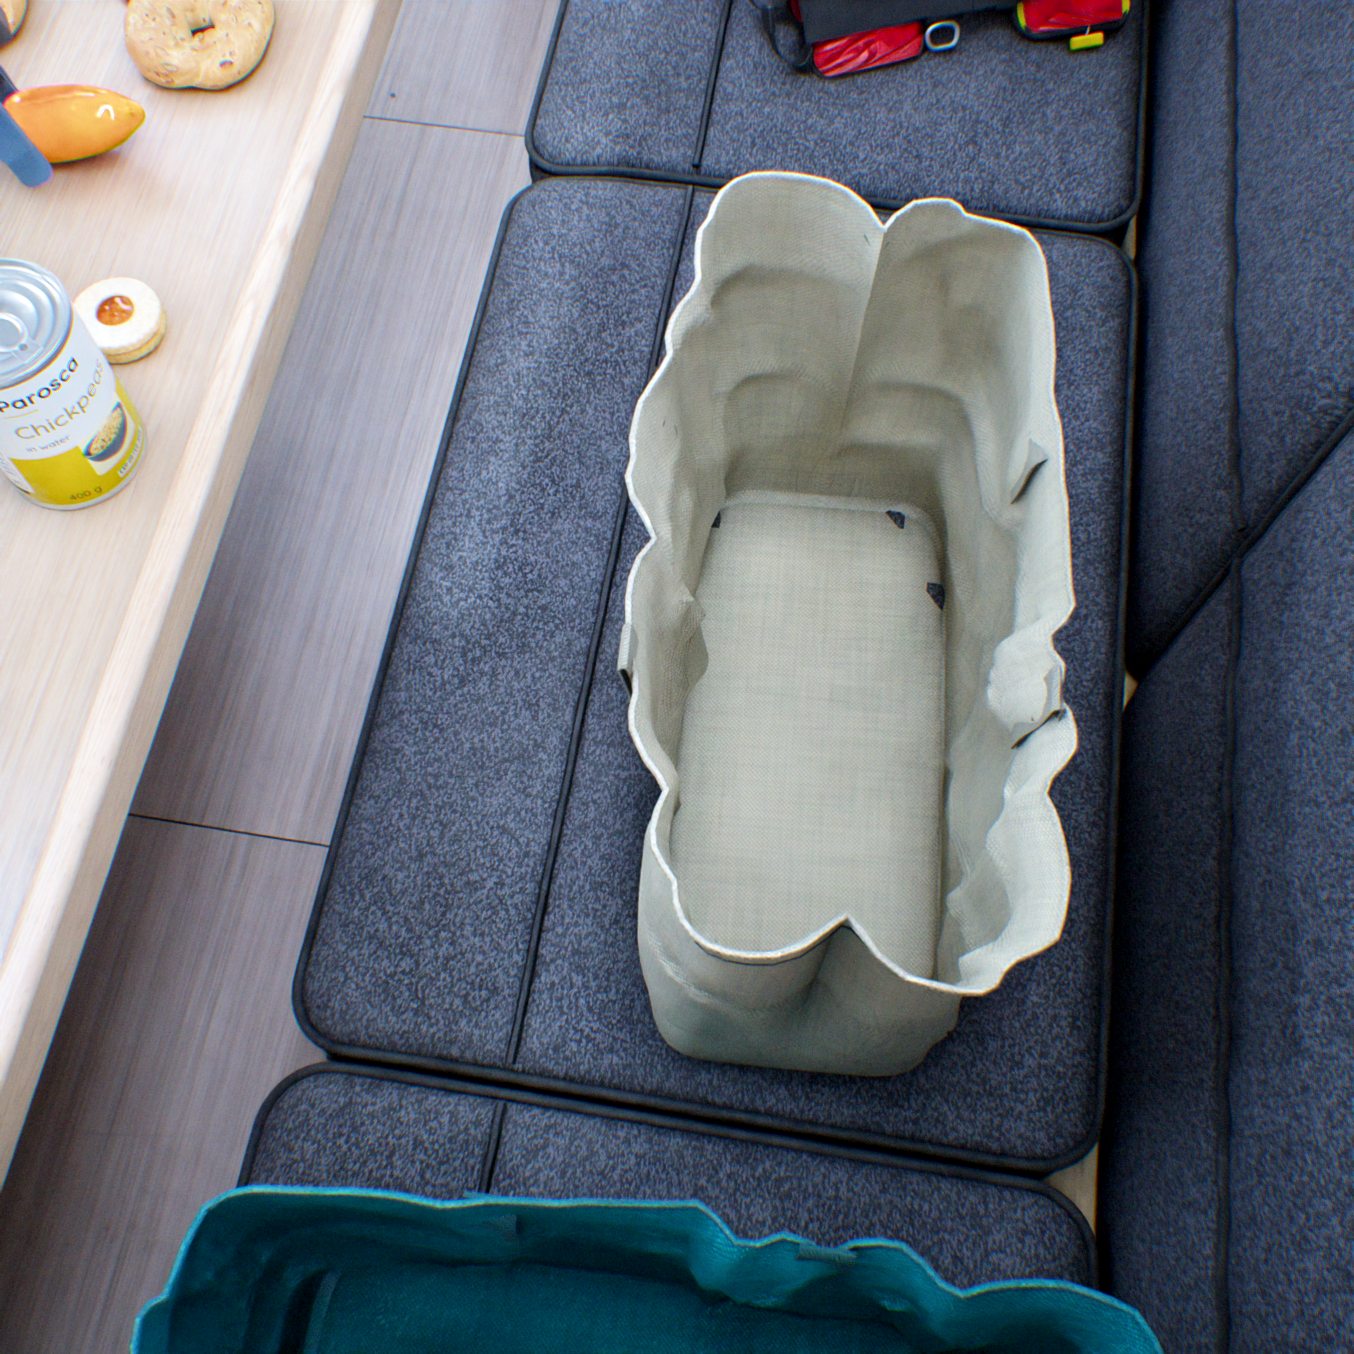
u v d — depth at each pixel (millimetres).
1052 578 743
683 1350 835
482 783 981
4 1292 1275
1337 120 828
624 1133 895
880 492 1054
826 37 1218
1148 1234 823
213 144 877
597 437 1097
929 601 1034
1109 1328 583
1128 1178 874
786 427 979
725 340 881
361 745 1023
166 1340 570
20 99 840
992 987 621
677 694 845
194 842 1445
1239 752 823
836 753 987
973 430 905
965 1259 858
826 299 844
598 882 950
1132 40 1273
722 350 885
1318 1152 638
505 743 992
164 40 875
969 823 846
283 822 1453
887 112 1229
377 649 1532
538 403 1110
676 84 1247
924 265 820
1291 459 840
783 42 1260
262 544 1586
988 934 748
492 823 968
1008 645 749
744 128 1229
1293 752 737
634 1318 842
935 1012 687
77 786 687
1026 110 1226
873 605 1033
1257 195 946
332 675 1520
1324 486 766
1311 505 779
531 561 1052
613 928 939
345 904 956
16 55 908
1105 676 1021
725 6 1282
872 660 1015
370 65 913
